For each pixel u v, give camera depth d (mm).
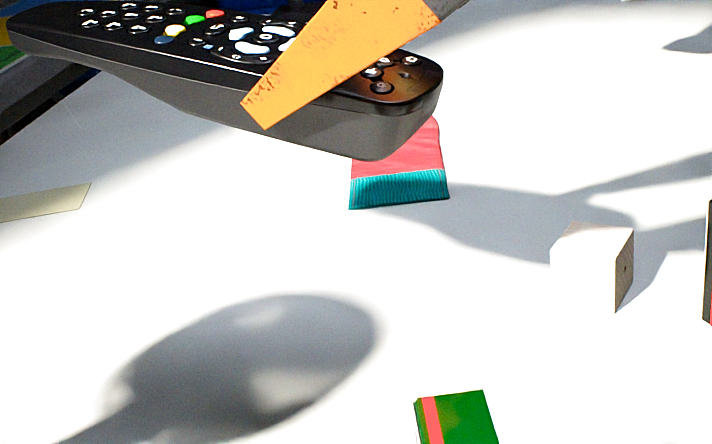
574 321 391
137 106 799
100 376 402
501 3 975
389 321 414
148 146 691
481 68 757
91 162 676
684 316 381
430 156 585
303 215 533
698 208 471
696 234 446
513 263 446
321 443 340
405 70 326
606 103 639
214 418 363
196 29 343
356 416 352
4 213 604
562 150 570
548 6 936
